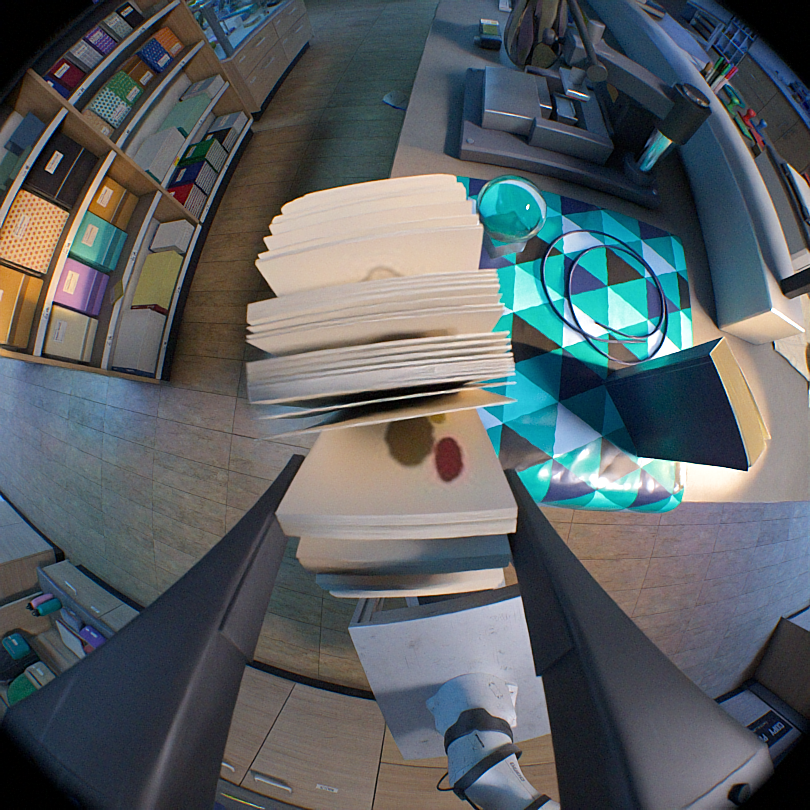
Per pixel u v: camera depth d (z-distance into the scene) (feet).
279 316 0.225
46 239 1.749
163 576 4.262
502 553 0.258
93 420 4.512
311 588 4.108
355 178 4.394
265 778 1.790
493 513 0.235
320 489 0.267
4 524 3.551
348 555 0.262
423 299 0.226
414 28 4.661
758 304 0.824
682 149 1.106
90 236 2.417
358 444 0.341
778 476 1.046
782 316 0.745
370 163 4.397
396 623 1.619
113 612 3.504
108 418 4.479
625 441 1.132
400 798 1.850
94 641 2.748
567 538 3.937
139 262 3.706
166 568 4.265
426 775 2.232
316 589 4.103
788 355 1.035
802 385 1.050
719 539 3.713
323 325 0.223
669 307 1.144
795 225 0.821
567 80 0.860
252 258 4.418
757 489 1.059
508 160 1.168
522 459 1.141
